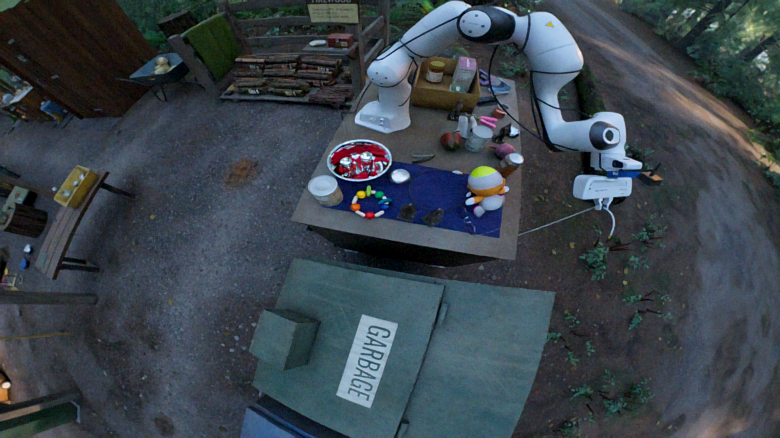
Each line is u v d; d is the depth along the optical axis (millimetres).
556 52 349
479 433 355
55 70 1197
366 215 764
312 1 1047
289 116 2197
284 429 469
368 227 776
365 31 1481
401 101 787
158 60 1952
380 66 577
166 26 2311
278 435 456
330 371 530
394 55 586
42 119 2320
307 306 653
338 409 465
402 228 778
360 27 1285
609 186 520
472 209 810
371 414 437
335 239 1123
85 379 1015
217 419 1080
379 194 782
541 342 429
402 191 830
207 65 1848
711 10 2955
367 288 619
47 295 925
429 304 544
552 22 316
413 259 1377
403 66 598
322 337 589
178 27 2419
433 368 479
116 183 1857
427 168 871
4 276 1257
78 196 1230
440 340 511
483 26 353
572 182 1978
